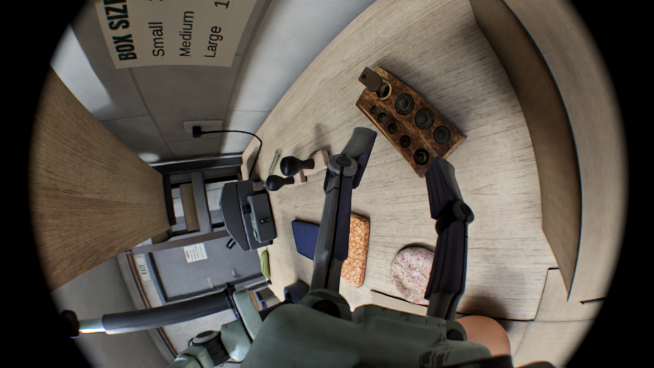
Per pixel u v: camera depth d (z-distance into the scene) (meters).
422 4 0.117
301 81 0.311
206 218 0.728
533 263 0.076
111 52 0.088
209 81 0.264
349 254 0.245
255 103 0.403
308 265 0.386
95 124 0.121
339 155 0.071
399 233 0.192
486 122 0.107
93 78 0.095
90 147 0.114
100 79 0.107
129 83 0.160
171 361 1.001
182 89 0.251
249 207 0.491
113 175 0.186
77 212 0.078
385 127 0.164
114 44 0.083
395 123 0.154
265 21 0.179
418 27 0.130
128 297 0.963
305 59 0.286
